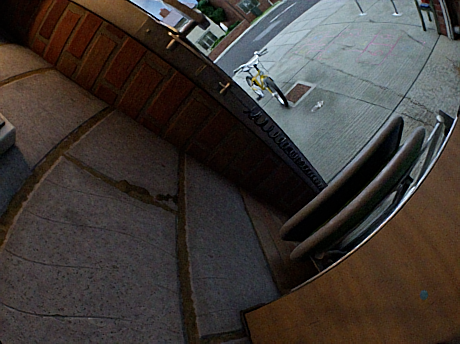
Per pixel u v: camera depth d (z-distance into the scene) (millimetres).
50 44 171
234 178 569
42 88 161
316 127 1428
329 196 290
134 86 332
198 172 443
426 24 609
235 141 491
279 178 624
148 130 399
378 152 274
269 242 437
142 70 317
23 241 62
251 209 518
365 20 1471
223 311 183
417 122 716
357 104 1180
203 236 279
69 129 190
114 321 89
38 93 149
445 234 71
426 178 109
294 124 1665
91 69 267
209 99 403
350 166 276
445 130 190
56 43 180
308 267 489
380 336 69
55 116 173
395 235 116
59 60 212
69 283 81
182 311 148
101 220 158
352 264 137
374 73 1132
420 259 84
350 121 1176
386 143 267
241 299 221
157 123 401
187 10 230
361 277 122
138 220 204
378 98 1032
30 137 116
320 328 117
